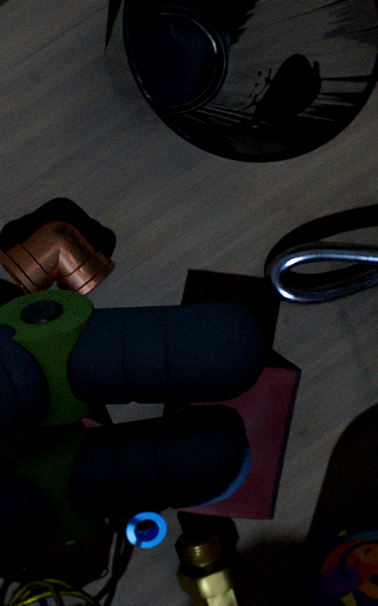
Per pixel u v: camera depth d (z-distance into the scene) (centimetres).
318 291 44.2
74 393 12.2
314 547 46.8
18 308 12.7
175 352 11.7
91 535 45.3
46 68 41.6
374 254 42.5
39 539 12.2
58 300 12.7
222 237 44.1
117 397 12.1
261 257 44.6
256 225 44.3
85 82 42.0
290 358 45.6
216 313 11.9
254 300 44.8
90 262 40.7
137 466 12.0
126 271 43.6
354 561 43.3
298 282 45.1
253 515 40.9
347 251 42.8
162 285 44.0
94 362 11.9
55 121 42.0
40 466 12.1
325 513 47.3
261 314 45.0
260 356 11.9
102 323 12.1
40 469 12.1
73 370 12.0
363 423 46.9
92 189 42.8
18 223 42.4
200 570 44.1
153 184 43.2
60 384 12.1
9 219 42.3
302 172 44.3
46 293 13.0
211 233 44.0
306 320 45.5
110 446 12.3
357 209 45.1
